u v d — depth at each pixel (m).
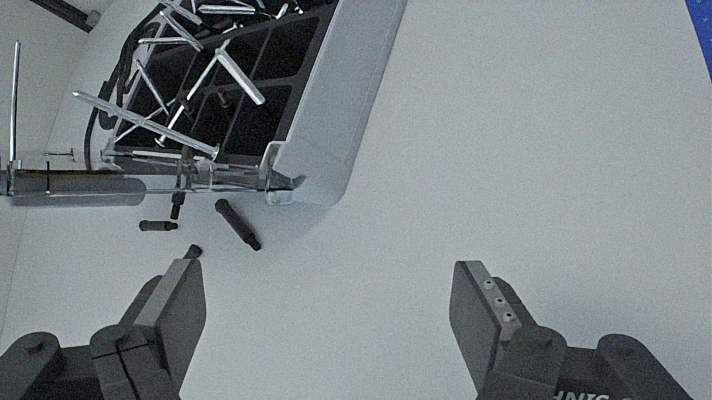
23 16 0.893
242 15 0.436
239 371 0.298
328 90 0.275
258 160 0.275
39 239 0.720
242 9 0.340
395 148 0.280
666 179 0.178
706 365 0.144
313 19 0.297
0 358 0.075
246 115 0.314
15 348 0.079
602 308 0.179
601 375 0.087
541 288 0.200
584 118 0.212
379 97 0.303
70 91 0.928
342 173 0.290
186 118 0.390
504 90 0.246
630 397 0.075
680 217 0.170
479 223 0.230
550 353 0.089
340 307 0.265
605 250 0.187
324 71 0.271
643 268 0.174
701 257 0.159
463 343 0.124
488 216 0.228
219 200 0.358
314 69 0.267
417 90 0.285
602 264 0.186
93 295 0.486
